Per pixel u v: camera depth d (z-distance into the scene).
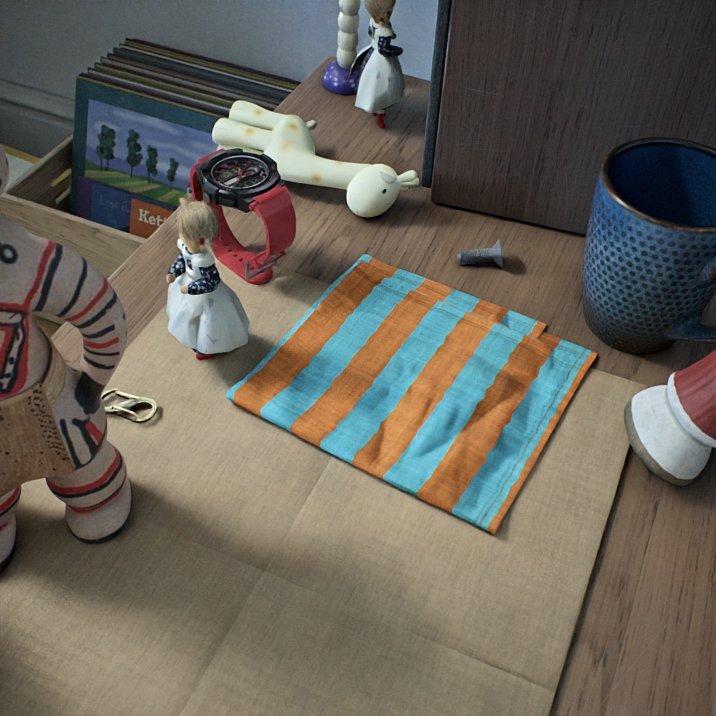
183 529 0.471
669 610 0.453
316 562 0.460
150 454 0.504
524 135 0.616
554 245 0.651
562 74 0.578
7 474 0.413
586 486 0.500
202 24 1.311
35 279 0.360
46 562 0.455
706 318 0.603
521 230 0.662
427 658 0.427
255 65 1.320
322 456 0.507
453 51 0.590
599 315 0.564
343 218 0.663
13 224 0.359
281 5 1.238
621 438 0.524
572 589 0.455
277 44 1.281
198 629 0.433
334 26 1.226
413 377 0.545
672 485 0.507
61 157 1.309
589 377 0.557
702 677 0.429
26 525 0.469
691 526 0.488
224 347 0.518
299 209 0.669
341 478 0.497
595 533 0.479
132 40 1.350
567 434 0.525
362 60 0.750
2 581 0.447
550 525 0.481
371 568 0.459
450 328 0.576
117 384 0.539
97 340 0.396
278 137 0.667
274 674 0.419
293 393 0.531
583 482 0.502
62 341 0.566
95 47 1.420
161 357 0.555
